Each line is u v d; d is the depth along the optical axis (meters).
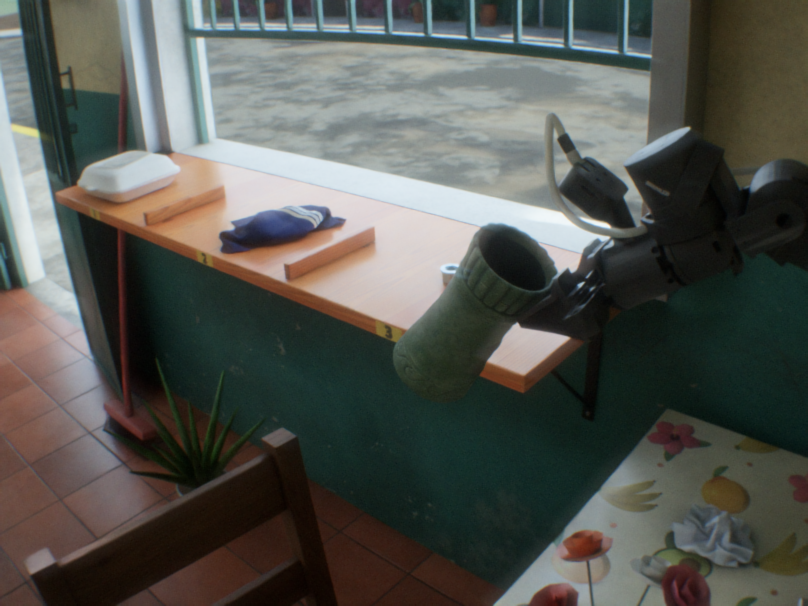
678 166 0.530
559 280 0.598
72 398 2.619
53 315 3.237
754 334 1.094
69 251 2.631
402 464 1.850
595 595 0.851
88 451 2.333
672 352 1.210
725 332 1.128
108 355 2.573
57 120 2.048
